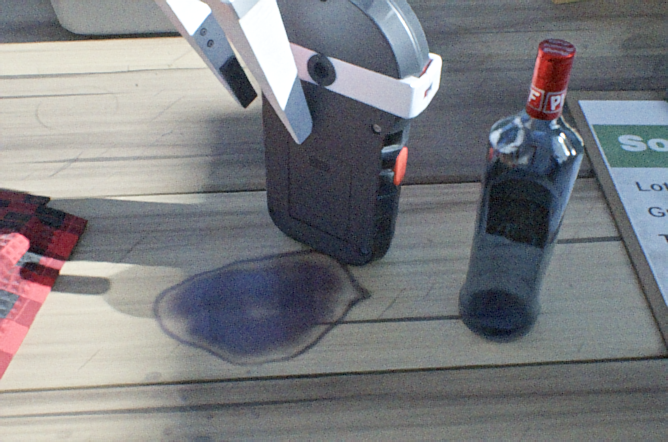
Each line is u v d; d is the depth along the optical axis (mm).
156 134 543
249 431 374
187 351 409
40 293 431
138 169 516
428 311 429
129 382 398
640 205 486
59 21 636
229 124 552
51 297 435
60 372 399
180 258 458
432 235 473
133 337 415
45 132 544
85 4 613
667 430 376
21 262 441
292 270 451
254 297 435
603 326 423
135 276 447
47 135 542
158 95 577
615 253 462
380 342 414
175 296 436
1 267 428
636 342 415
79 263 454
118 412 382
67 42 631
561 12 671
